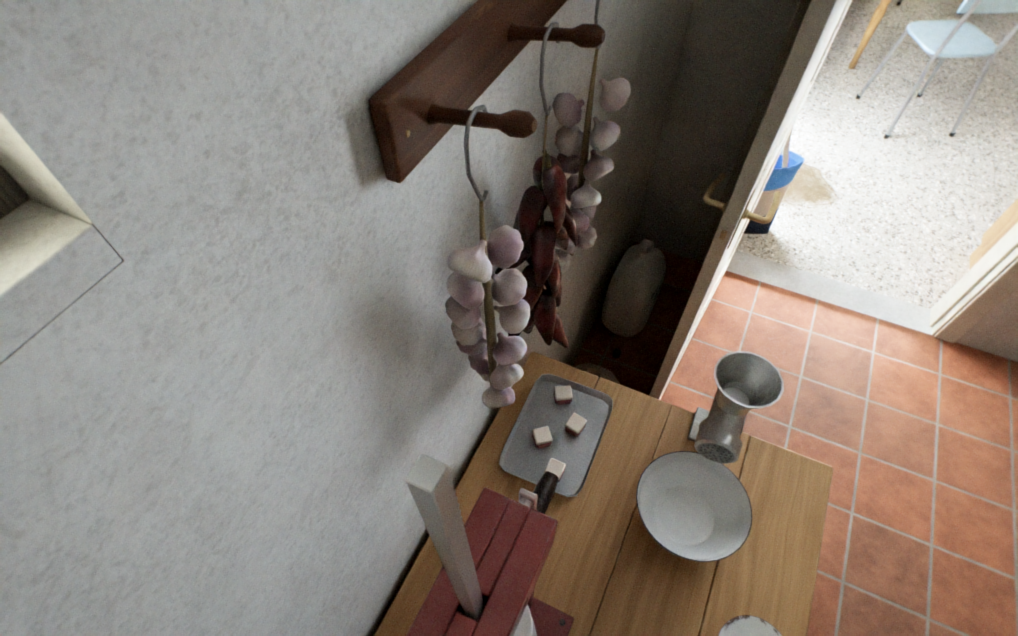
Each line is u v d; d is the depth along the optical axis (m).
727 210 1.251
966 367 2.272
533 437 1.228
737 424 1.060
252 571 0.593
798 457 1.224
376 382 0.702
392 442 0.821
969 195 2.873
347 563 0.830
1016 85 3.455
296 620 0.738
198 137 0.349
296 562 0.678
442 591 0.560
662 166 2.314
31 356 0.304
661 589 1.070
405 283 0.677
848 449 2.068
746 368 1.062
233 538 0.539
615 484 1.190
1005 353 2.282
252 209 0.411
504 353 0.813
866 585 1.797
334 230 0.511
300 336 0.521
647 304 2.175
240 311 0.438
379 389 0.717
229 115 0.364
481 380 1.135
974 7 2.593
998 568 1.826
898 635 1.715
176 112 0.330
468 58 0.574
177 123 0.333
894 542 1.875
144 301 0.356
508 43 0.645
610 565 1.096
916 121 3.245
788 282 2.540
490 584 0.563
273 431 0.536
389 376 0.730
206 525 0.494
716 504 1.144
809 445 2.078
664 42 1.600
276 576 0.645
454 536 0.334
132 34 0.292
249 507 0.545
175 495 0.445
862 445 2.077
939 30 2.945
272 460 0.553
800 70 0.972
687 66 1.966
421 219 0.655
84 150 0.291
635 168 1.941
